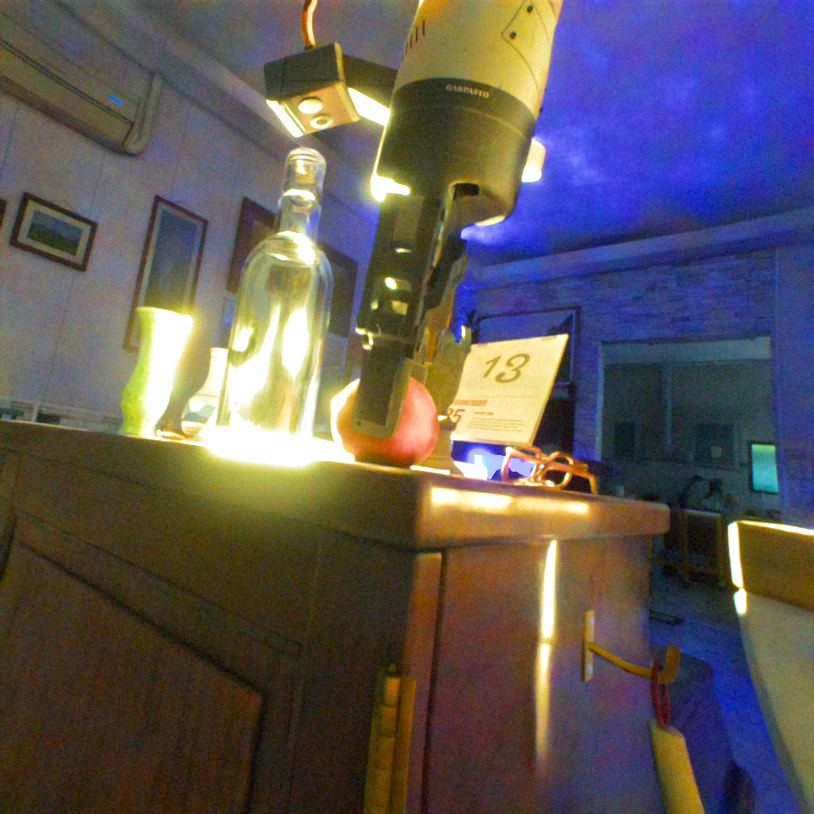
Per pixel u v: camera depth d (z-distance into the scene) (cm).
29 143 244.5
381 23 267.3
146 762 28.2
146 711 29.3
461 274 27.3
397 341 21.4
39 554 44.8
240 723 24.4
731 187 367.3
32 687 38.7
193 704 26.8
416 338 22.6
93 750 31.7
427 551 20.6
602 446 839.6
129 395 92.9
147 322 96.1
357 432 24.7
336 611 21.8
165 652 29.4
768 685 12.1
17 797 35.4
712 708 97.7
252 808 23.4
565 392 474.4
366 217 430.7
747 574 12.5
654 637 314.3
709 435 747.2
